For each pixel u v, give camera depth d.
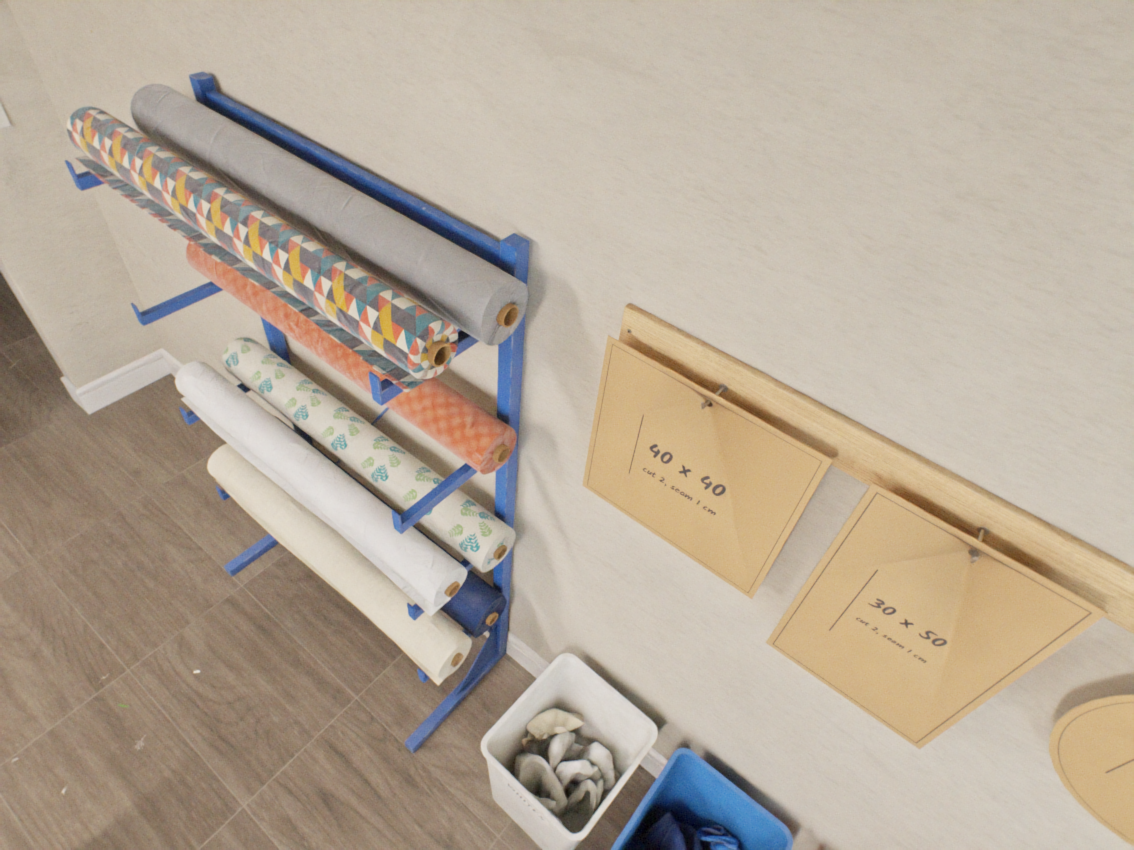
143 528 2.706
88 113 1.498
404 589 1.733
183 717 2.234
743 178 0.936
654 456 1.269
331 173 1.474
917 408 0.959
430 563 1.666
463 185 1.298
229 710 2.262
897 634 1.125
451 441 1.485
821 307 0.967
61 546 2.619
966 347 0.870
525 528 1.899
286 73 1.457
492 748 1.912
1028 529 0.933
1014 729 1.169
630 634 1.849
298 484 1.838
